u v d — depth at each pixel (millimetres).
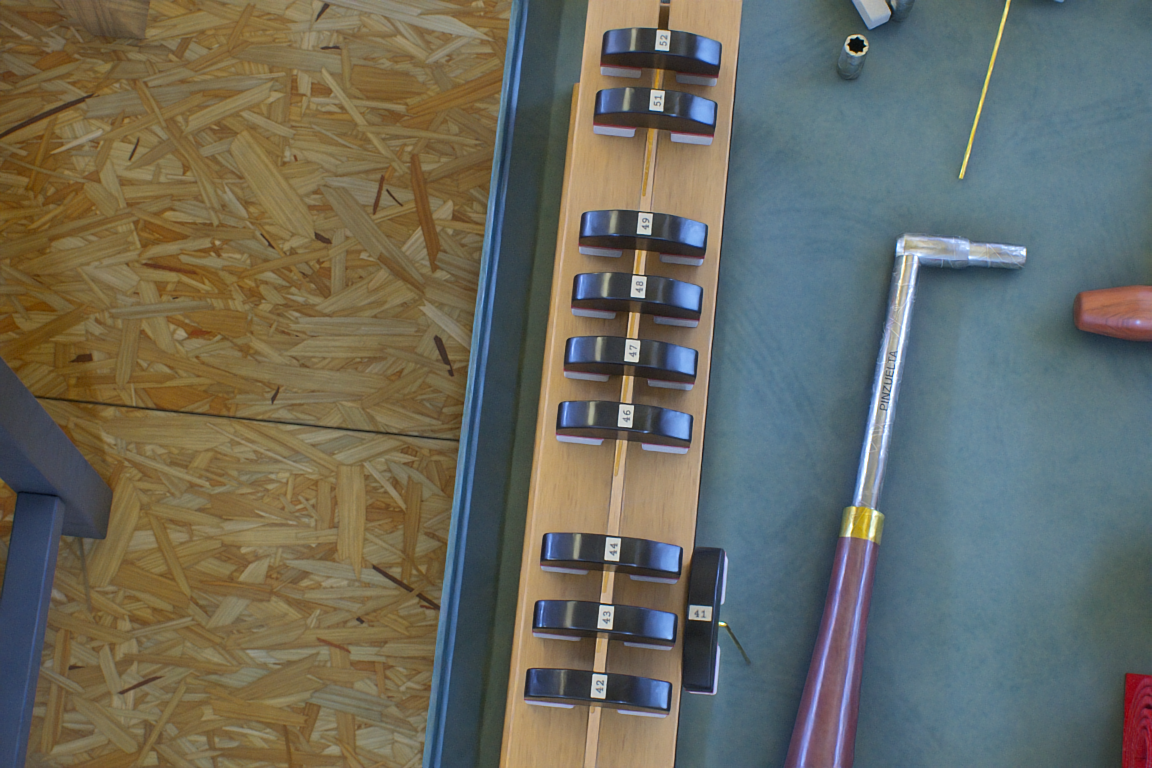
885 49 1028
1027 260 1005
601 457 863
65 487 1670
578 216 887
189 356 1875
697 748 948
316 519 1843
